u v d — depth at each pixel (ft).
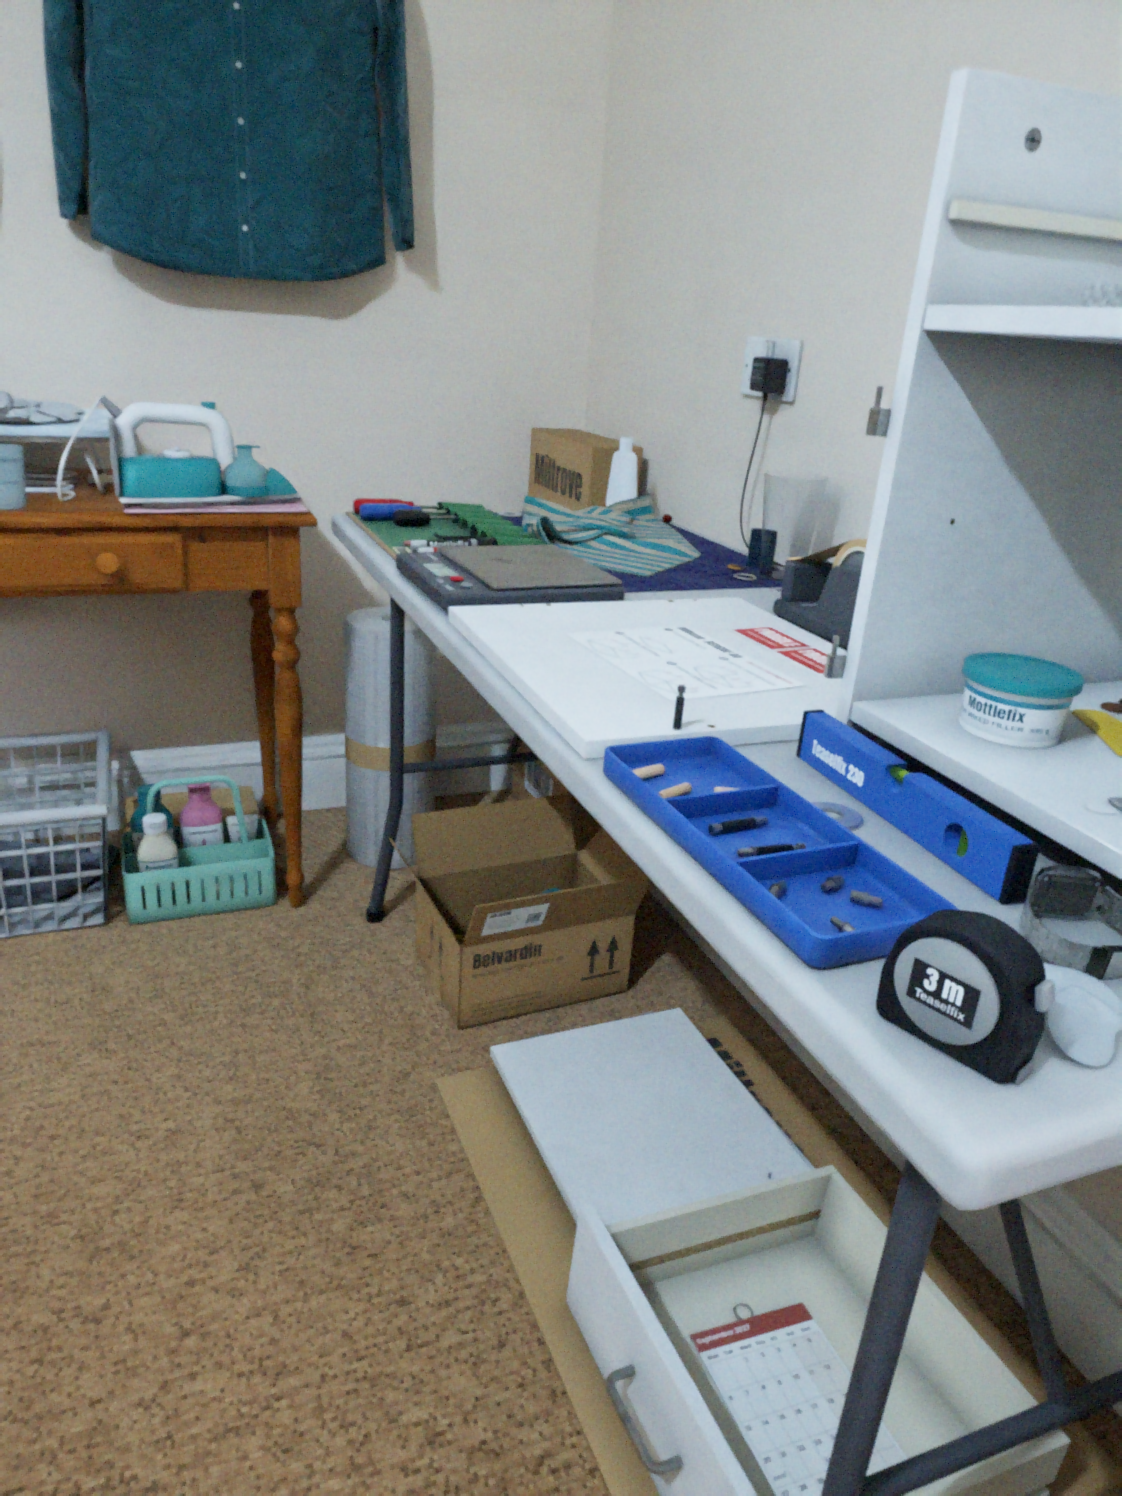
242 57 5.554
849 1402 2.204
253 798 6.981
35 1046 5.050
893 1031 1.683
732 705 2.949
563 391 7.185
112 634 6.700
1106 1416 3.644
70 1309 3.763
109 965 5.695
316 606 7.123
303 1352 3.668
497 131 6.404
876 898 2.016
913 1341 3.715
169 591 5.358
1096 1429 3.597
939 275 2.355
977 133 2.256
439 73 6.167
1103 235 2.437
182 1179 4.350
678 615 3.841
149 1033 5.194
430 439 6.974
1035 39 3.563
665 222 6.016
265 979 5.671
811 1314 3.865
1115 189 2.434
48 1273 3.894
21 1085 4.798
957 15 3.872
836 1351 3.730
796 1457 3.345
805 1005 1.780
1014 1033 1.535
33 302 5.859
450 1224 4.226
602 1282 3.585
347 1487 3.259
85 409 5.948
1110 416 2.690
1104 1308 3.673
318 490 6.832
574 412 7.272
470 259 6.631
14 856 6.197
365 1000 5.557
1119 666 3.063
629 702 2.916
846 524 4.732
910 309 2.412
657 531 5.630
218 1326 3.739
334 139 5.862
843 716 2.778
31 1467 3.252
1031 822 2.210
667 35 5.814
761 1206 4.004
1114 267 2.517
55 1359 3.584
